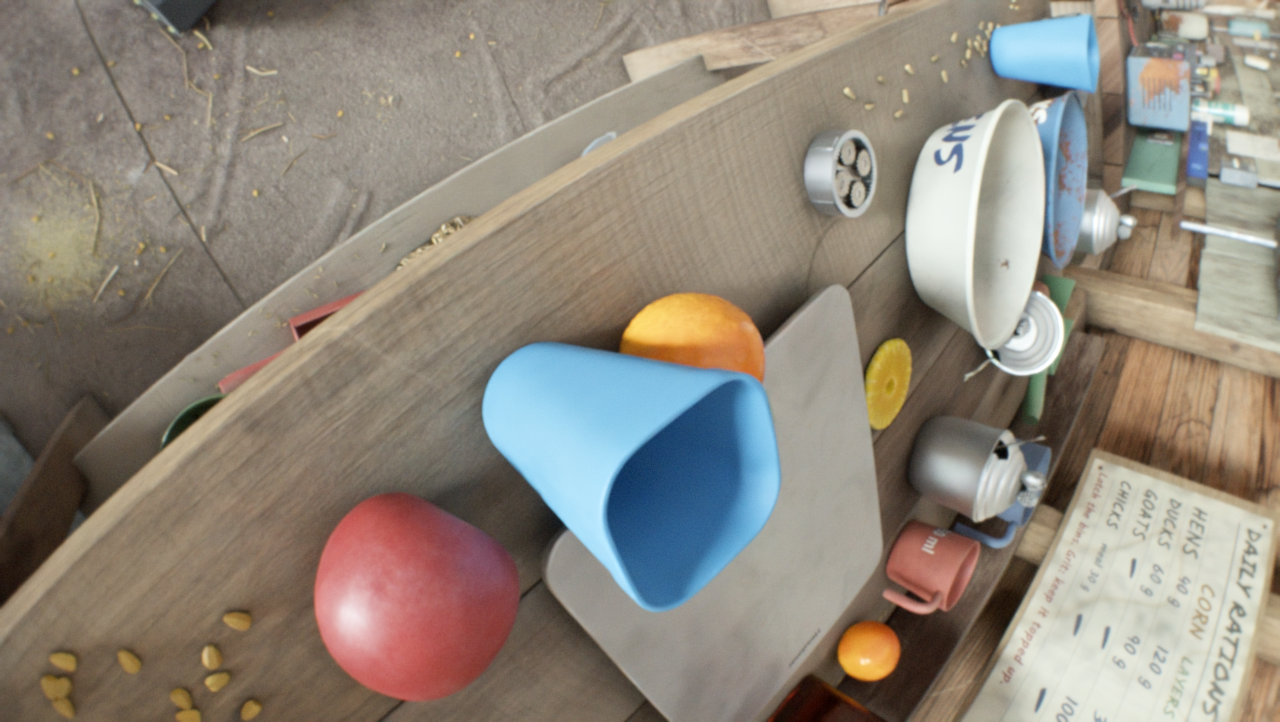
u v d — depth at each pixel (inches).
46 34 18.35
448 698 9.55
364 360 7.28
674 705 12.76
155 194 26.35
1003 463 17.48
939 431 19.30
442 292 7.78
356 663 5.89
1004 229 18.42
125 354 27.29
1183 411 29.43
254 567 6.78
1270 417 25.43
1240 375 28.86
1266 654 16.31
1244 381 28.36
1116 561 21.62
